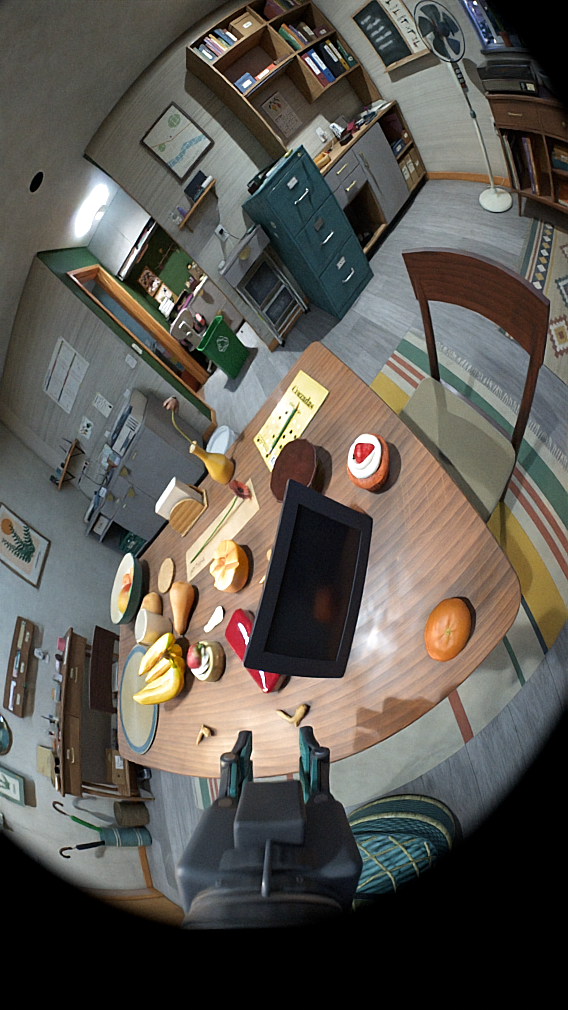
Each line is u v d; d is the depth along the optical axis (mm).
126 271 2911
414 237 1400
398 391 1117
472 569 167
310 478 404
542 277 392
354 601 274
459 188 1068
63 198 1411
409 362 1118
